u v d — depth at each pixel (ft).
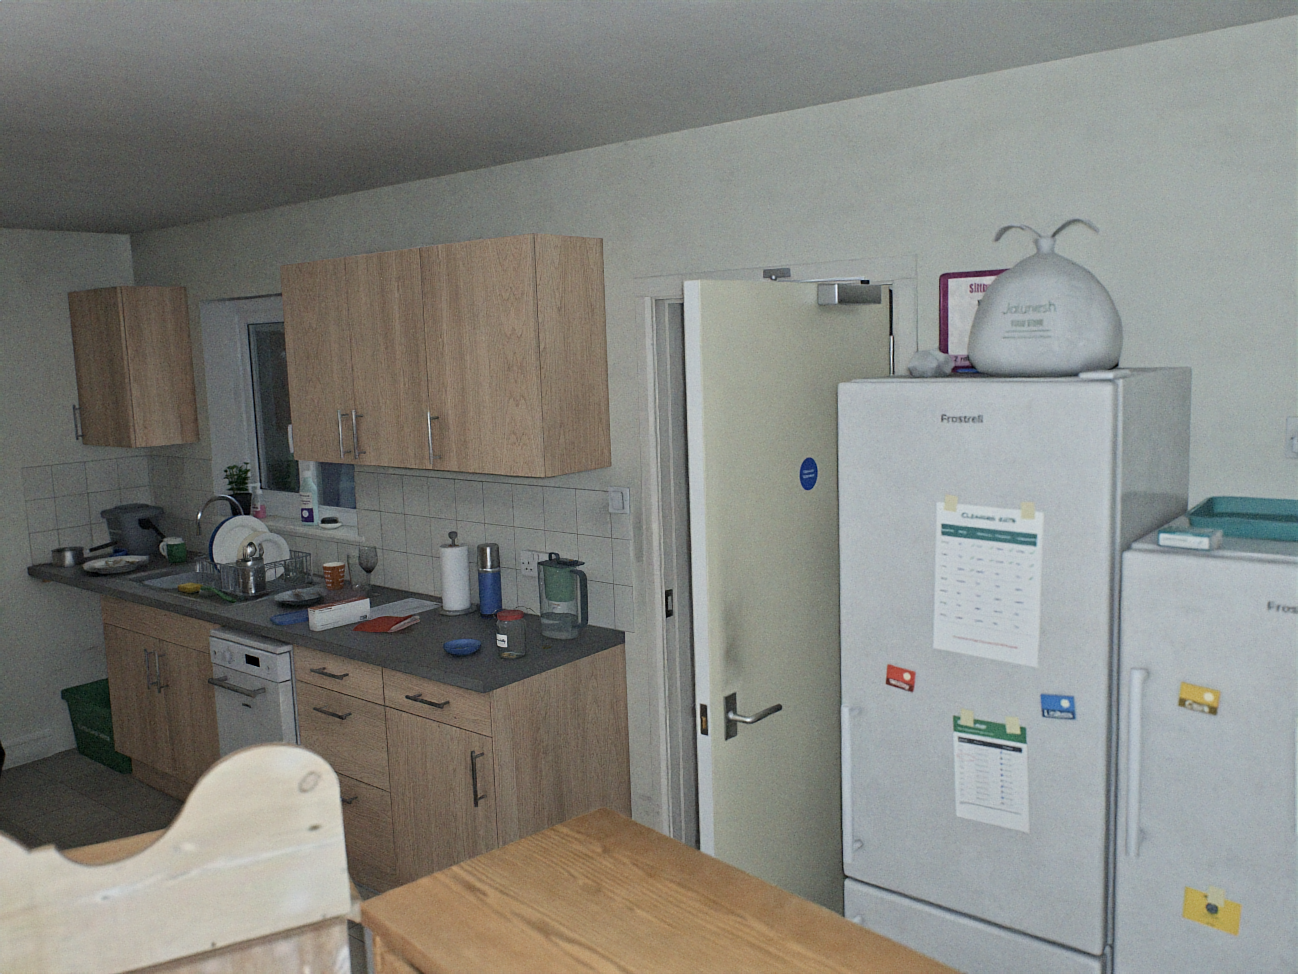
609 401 11.400
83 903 5.207
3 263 16.041
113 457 17.431
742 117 9.879
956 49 7.756
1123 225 8.011
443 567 12.628
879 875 7.636
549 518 12.144
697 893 5.586
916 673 7.266
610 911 5.439
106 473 17.339
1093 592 6.464
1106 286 8.137
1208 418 7.806
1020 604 6.753
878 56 7.875
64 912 5.173
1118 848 6.556
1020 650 6.788
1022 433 6.619
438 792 10.926
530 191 11.757
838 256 9.514
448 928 5.334
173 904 5.395
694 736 12.226
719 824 7.845
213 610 13.252
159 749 14.730
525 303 10.526
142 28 6.599
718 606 7.686
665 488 11.155
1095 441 6.352
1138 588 6.298
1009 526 6.738
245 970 5.646
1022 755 6.862
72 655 17.101
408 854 11.379
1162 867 6.401
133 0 6.079
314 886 5.708
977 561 6.897
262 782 5.535
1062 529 6.535
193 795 5.388
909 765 7.382
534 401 10.609
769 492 8.076
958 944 7.309
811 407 8.435
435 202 12.743
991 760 6.998
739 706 7.946
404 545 13.861
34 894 5.106
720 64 7.947
